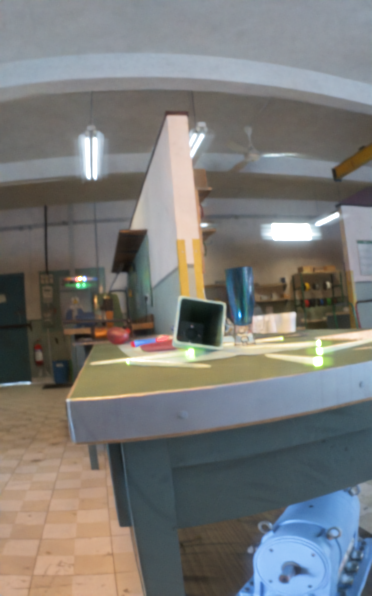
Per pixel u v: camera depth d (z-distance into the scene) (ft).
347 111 14.478
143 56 10.388
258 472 1.465
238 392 1.187
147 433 1.125
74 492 6.458
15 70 9.563
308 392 1.235
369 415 1.443
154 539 1.232
